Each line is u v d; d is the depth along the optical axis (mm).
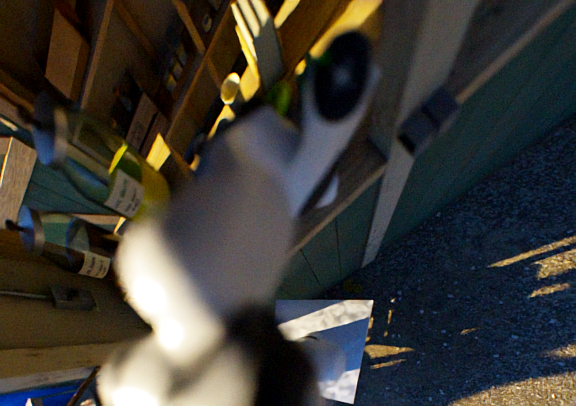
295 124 536
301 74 478
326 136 233
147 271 103
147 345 162
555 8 327
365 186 497
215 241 103
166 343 141
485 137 606
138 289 116
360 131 471
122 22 1070
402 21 270
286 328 141
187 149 1749
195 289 104
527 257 916
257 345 104
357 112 216
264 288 144
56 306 673
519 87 478
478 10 362
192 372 114
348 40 190
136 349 165
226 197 114
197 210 104
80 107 1059
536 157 864
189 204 106
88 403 3115
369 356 1298
